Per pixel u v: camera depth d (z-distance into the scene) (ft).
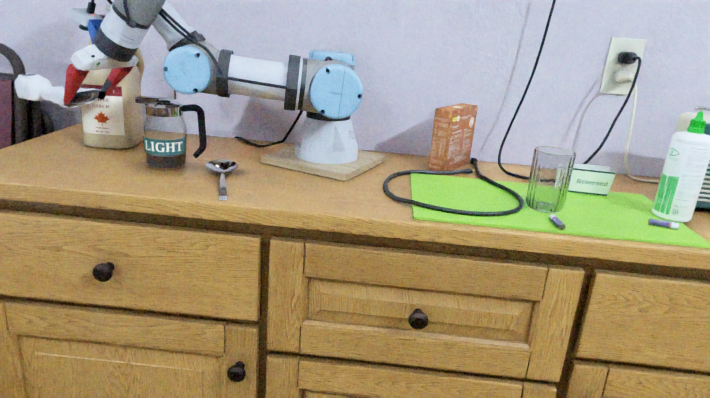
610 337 2.852
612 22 3.670
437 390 3.038
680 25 3.646
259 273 2.903
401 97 3.932
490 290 2.815
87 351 3.153
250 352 3.048
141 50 3.961
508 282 2.793
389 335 2.948
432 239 2.715
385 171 3.545
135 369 3.151
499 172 3.747
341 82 2.919
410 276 2.823
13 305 3.059
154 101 3.112
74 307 3.069
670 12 3.625
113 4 2.785
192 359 3.125
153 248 2.879
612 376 2.926
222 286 2.924
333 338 2.979
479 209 2.920
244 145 3.904
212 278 2.912
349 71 2.908
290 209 2.737
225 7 3.820
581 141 3.941
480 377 3.029
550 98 3.859
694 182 2.890
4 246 2.940
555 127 3.922
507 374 2.971
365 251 2.796
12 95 3.670
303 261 2.847
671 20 3.640
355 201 2.932
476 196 3.135
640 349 2.862
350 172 3.299
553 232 2.711
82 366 3.171
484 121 3.945
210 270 2.897
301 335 2.989
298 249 2.820
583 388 2.964
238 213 2.746
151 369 3.143
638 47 3.693
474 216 2.808
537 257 2.811
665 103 3.814
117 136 3.503
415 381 3.030
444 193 3.142
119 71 3.142
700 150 2.832
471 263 2.774
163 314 3.069
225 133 4.117
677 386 2.917
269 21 3.829
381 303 2.895
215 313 2.982
